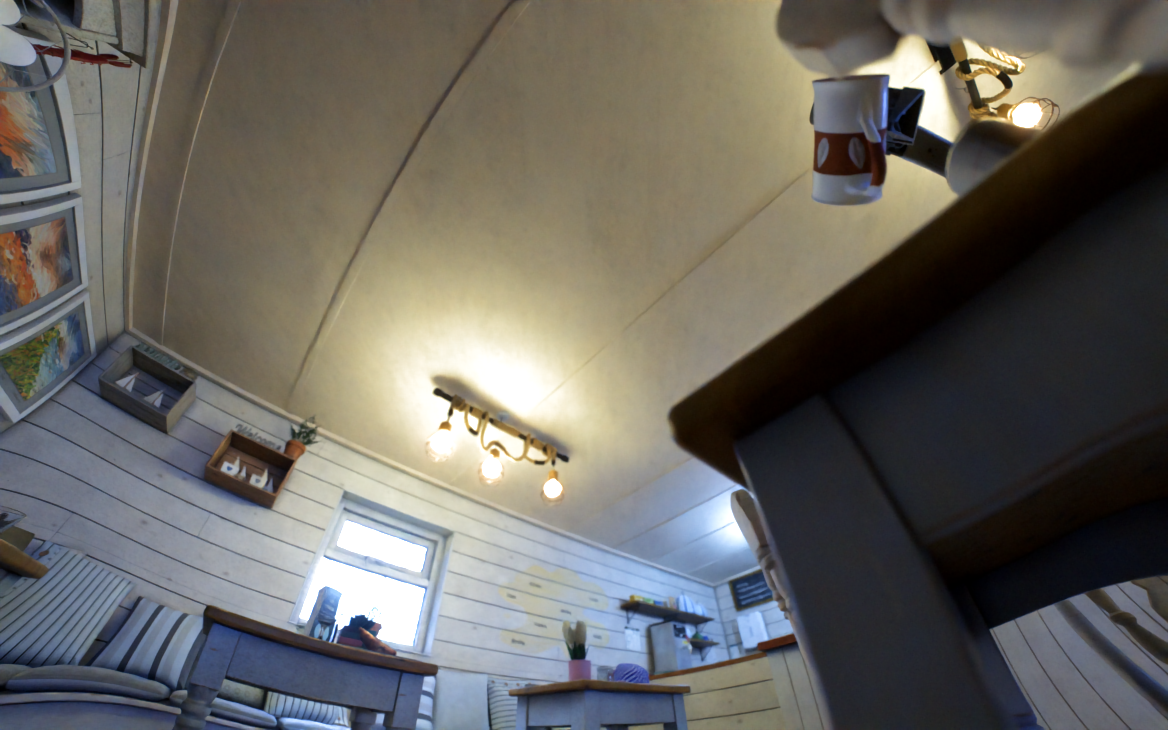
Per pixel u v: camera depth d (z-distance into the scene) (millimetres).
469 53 1178
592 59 1212
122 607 1199
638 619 3482
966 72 1054
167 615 1258
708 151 1433
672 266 1772
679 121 1358
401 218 1564
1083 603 924
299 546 1966
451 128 1344
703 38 1165
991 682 125
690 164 1467
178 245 1521
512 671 2386
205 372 2044
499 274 1767
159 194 1341
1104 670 828
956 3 94
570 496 3078
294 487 2128
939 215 181
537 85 1263
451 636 2267
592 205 1571
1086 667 855
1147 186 124
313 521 2100
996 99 1050
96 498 1316
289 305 1807
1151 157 121
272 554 1840
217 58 1036
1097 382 118
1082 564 493
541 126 1359
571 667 1586
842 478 194
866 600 156
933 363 188
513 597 2744
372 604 2068
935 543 450
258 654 854
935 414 176
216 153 1283
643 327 2000
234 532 1758
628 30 1151
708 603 4404
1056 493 387
